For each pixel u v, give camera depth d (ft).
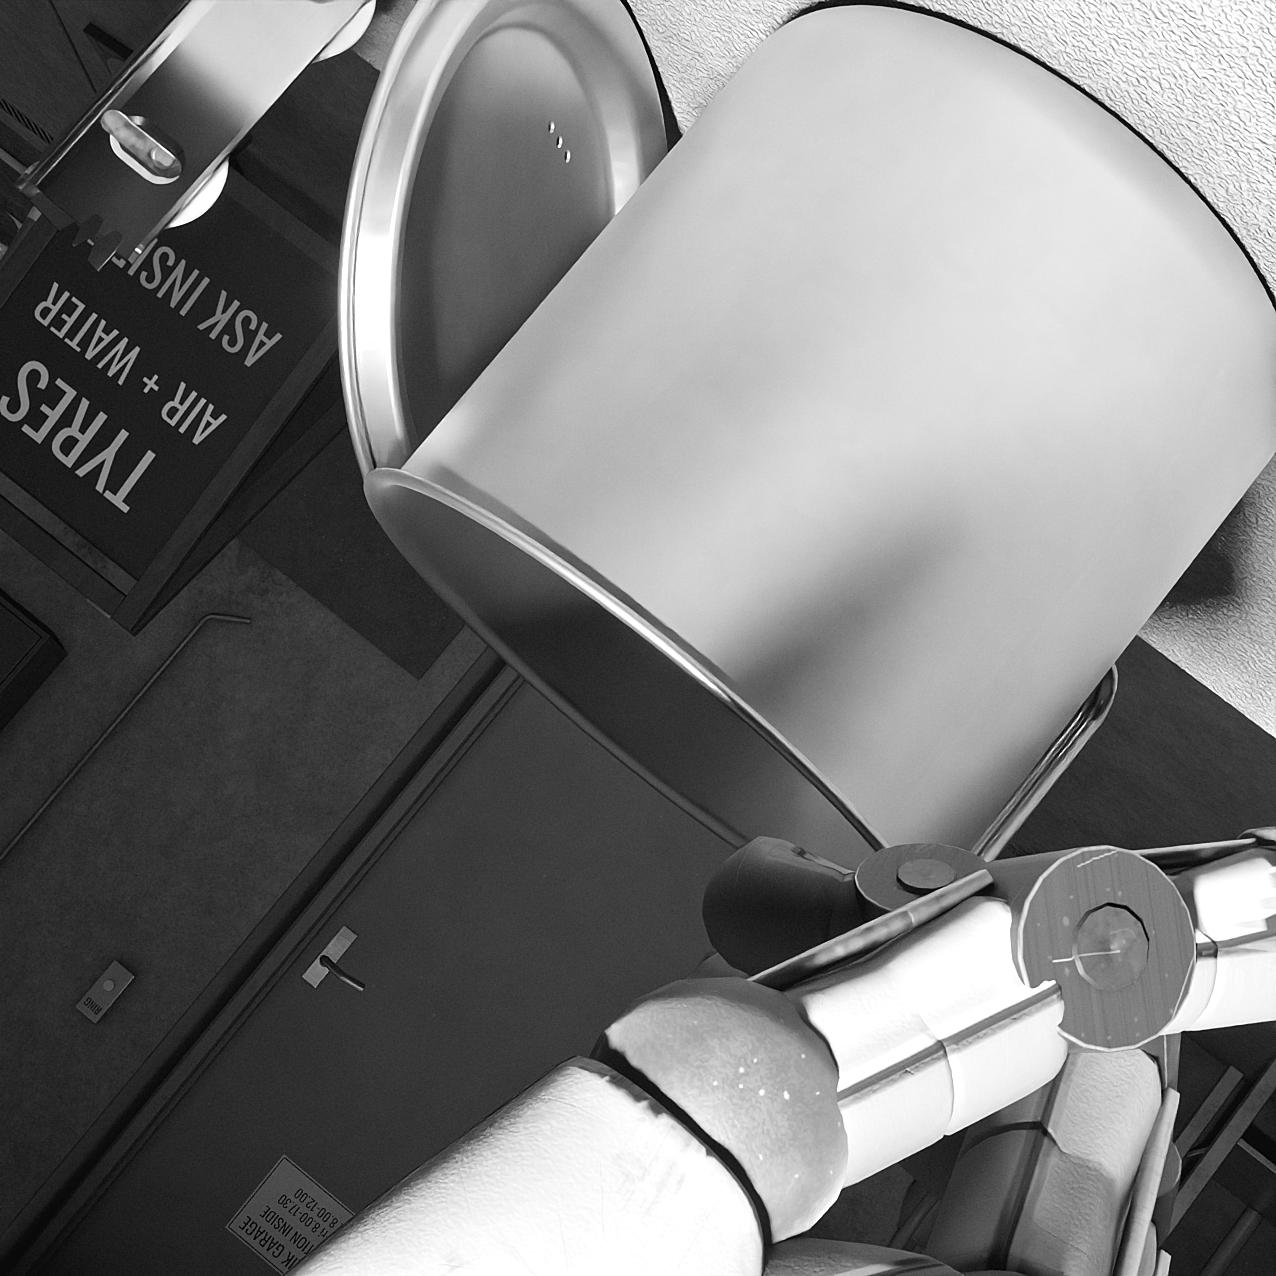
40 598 19.124
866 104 1.105
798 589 1.043
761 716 1.038
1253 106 1.032
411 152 1.189
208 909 18.549
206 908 18.551
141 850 18.659
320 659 18.981
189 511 13.704
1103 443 1.087
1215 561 1.463
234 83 1.474
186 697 18.927
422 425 1.284
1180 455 1.115
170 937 18.504
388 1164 18.878
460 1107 18.970
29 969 18.464
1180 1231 17.898
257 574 19.144
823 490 1.049
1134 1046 0.700
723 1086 0.650
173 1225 18.796
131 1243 18.770
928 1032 0.683
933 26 1.120
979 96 1.091
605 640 1.338
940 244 1.072
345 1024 19.128
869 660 1.052
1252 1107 16.172
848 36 1.134
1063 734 1.418
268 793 18.746
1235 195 1.101
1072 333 1.076
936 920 0.711
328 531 19.202
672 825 19.451
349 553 19.159
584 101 1.390
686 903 19.307
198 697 18.926
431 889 19.360
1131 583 1.130
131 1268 18.727
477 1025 19.112
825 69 1.129
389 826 19.267
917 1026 0.684
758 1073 0.654
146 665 18.989
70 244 13.913
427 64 1.203
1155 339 1.090
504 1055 19.056
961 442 1.062
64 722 18.895
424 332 1.272
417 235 1.252
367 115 1.188
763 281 1.079
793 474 1.050
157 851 18.656
